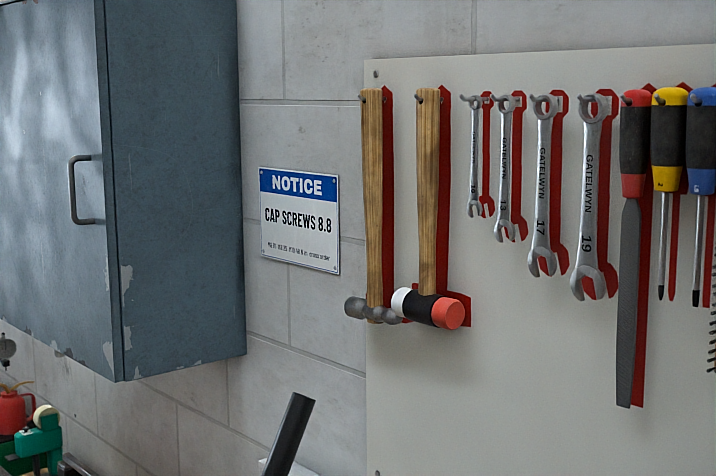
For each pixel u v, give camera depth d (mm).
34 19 1501
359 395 1338
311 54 1334
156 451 1900
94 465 2178
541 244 994
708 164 824
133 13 1358
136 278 1416
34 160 1576
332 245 1343
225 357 1543
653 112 858
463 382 1146
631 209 901
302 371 1447
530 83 1009
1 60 1646
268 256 1480
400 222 1203
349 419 1364
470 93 1080
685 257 886
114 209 1380
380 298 1215
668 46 874
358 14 1242
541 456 1059
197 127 1453
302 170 1384
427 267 1128
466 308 1127
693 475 907
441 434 1189
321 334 1395
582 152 966
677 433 915
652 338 925
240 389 1603
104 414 2094
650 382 933
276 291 1478
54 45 1448
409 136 1171
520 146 1030
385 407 1272
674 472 923
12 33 1588
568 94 971
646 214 914
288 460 974
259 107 1455
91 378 2130
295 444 978
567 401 1020
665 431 926
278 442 977
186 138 1443
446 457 1186
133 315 1420
